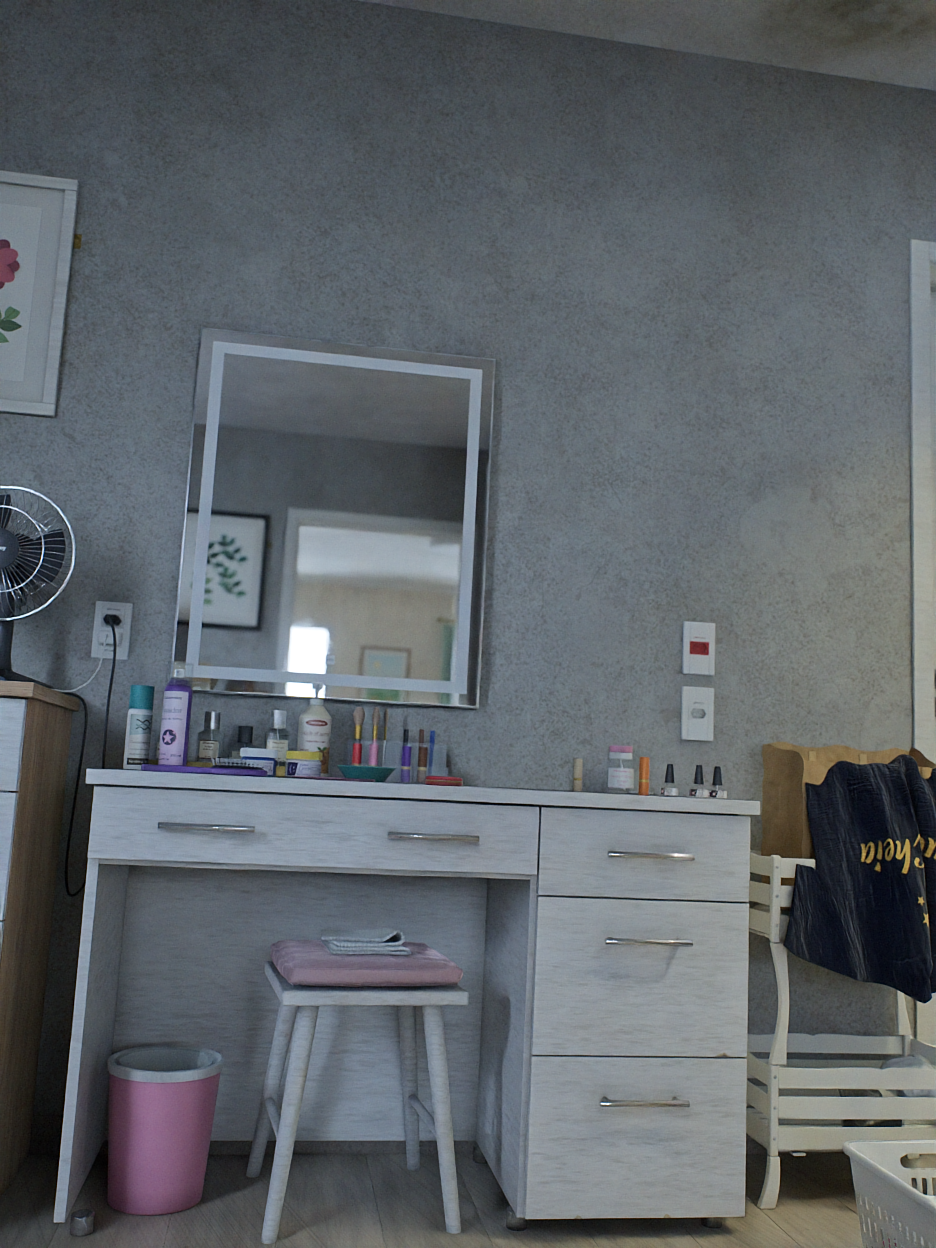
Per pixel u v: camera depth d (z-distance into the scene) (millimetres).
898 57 2792
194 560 2416
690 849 2070
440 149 2667
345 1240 1894
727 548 2651
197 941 2326
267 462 2470
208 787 1934
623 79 2771
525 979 2016
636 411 2660
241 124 2595
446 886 2423
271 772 2126
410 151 2654
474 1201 2100
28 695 1915
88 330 2474
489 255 2652
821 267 2791
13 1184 2072
